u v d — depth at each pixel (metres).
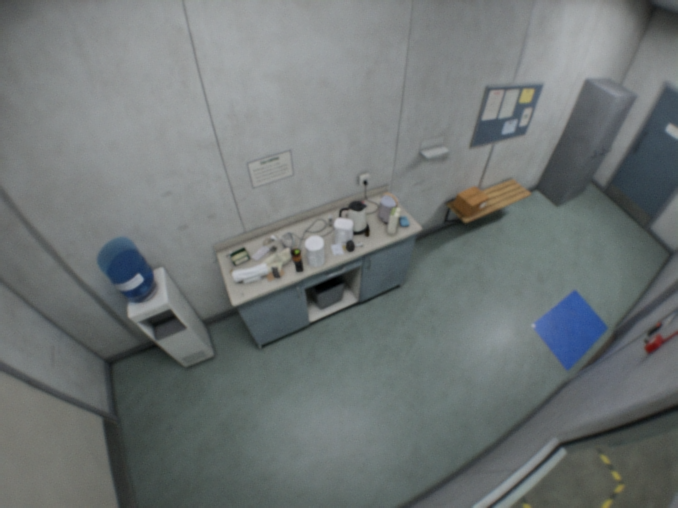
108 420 2.053
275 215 2.308
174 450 2.101
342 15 1.425
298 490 1.972
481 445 2.139
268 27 1.321
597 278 3.135
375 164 2.399
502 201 3.296
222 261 2.210
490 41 1.927
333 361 2.640
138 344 2.575
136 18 0.996
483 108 2.435
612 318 2.785
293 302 2.360
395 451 2.156
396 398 2.427
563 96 2.834
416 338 2.765
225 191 1.945
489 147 2.911
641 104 3.068
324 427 2.285
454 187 3.141
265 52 1.416
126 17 0.969
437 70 1.963
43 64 0.896
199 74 1.357
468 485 1.529
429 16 1.612
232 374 2.548
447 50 1.862
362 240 2.327
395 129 2.221
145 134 1.417
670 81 2.540
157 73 1.230
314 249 2.036
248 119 1.663
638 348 1.437
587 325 2.754
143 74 1.197
